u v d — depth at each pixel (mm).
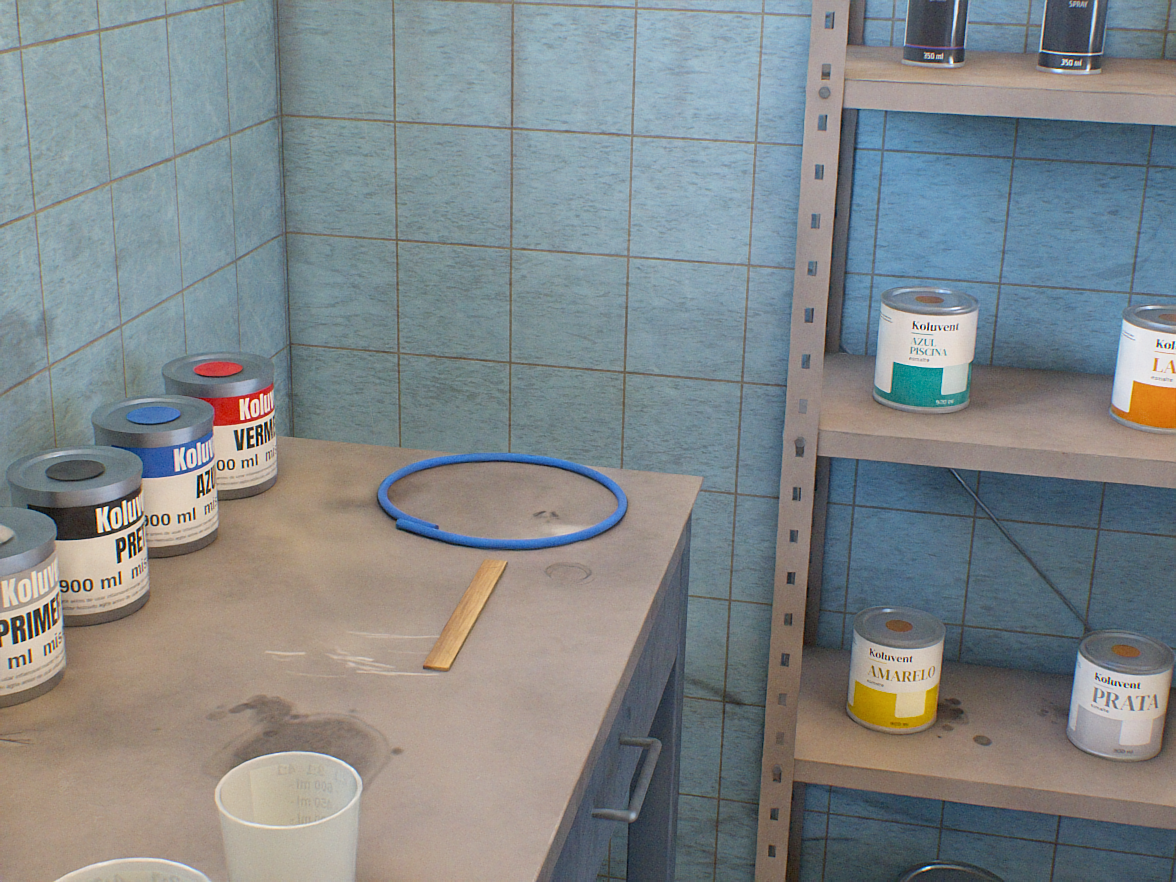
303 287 2211
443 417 2231
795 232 2053
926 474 2119
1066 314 2018
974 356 2057
